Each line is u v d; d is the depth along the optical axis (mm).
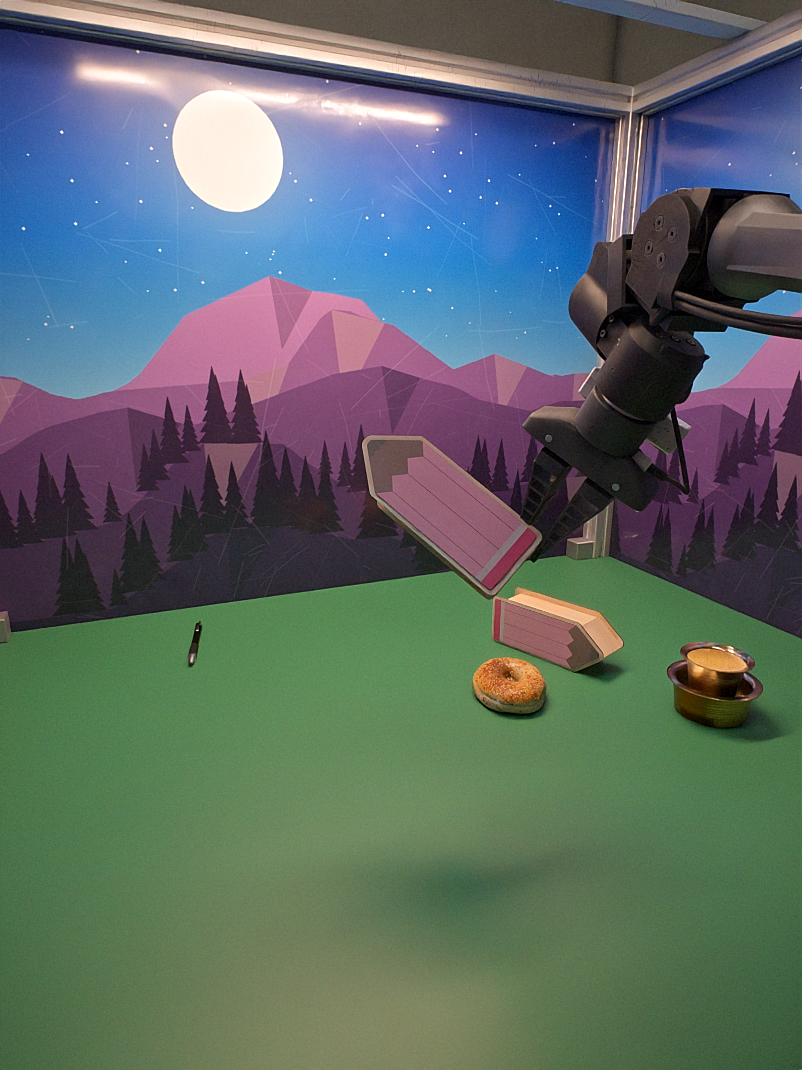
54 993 457
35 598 1019
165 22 879
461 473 596
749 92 996
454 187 1112
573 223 1213
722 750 731
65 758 713
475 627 1042
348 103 1017
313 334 1083
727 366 1079
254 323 1043
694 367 456
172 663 923
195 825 615
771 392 1012
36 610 1024
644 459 508
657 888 547
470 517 589
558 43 1861
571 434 518
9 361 931
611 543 1378
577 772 693
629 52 1883
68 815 628
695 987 463
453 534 588
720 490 1116
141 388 1004
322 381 1107
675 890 545
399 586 1214
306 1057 417
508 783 676
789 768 701
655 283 422
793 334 326
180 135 943
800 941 499
